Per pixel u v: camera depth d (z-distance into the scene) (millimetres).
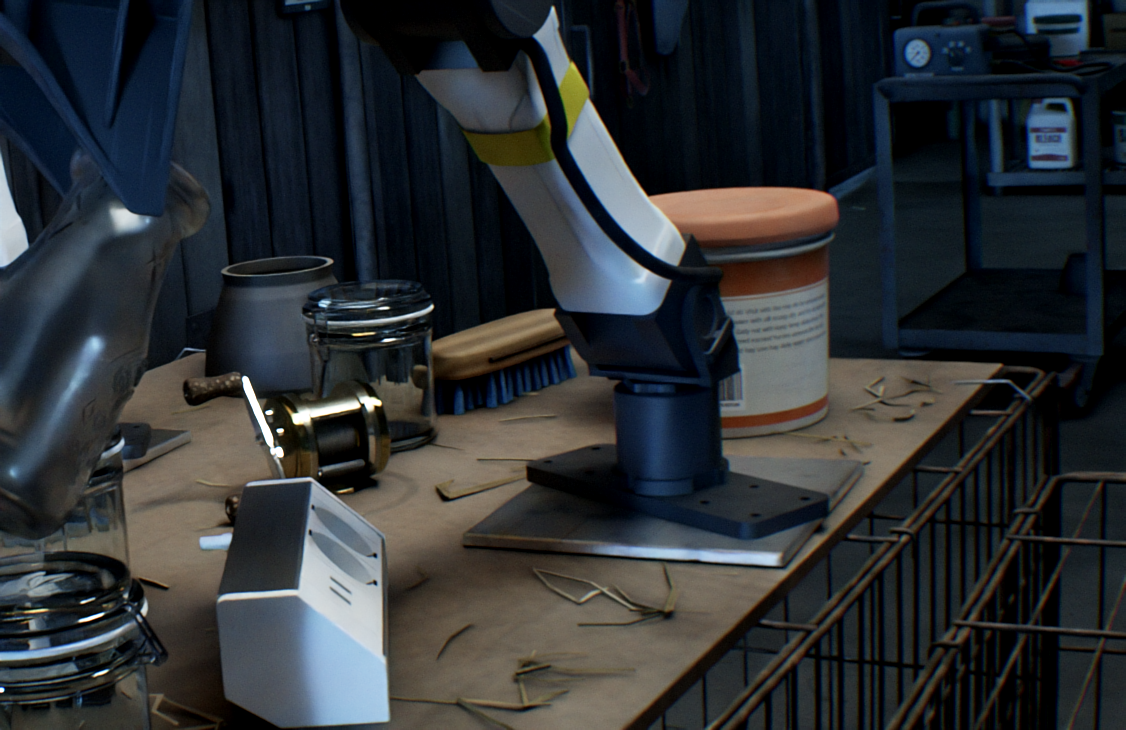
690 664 890
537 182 1000
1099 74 3950
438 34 938
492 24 909
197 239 4112
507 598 1013
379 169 4605
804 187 7589
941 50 4171
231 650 869
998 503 3553
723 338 1076
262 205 4317
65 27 699
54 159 755
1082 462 3738
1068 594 3031
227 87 4198
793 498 1064
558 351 1492
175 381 1648
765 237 1234
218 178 4172
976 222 4884
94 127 691
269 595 863
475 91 963
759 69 7111
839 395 1354
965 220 4871
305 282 1556
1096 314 3988
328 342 1328
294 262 1631
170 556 1154
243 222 4257
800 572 1013
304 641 864
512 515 1131
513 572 1054
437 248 4866
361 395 1248
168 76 698
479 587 1036
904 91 4169
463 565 1077
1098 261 3965
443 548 1112
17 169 3623
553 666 902
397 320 1318
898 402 1315
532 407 1423
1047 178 7170
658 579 1014
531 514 1128
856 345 5017
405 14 936
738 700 874
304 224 4461
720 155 6753
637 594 995
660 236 1051
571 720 842
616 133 5968
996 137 7271
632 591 1000
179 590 1088
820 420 1293
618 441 1124
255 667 869
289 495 1024
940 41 4168
